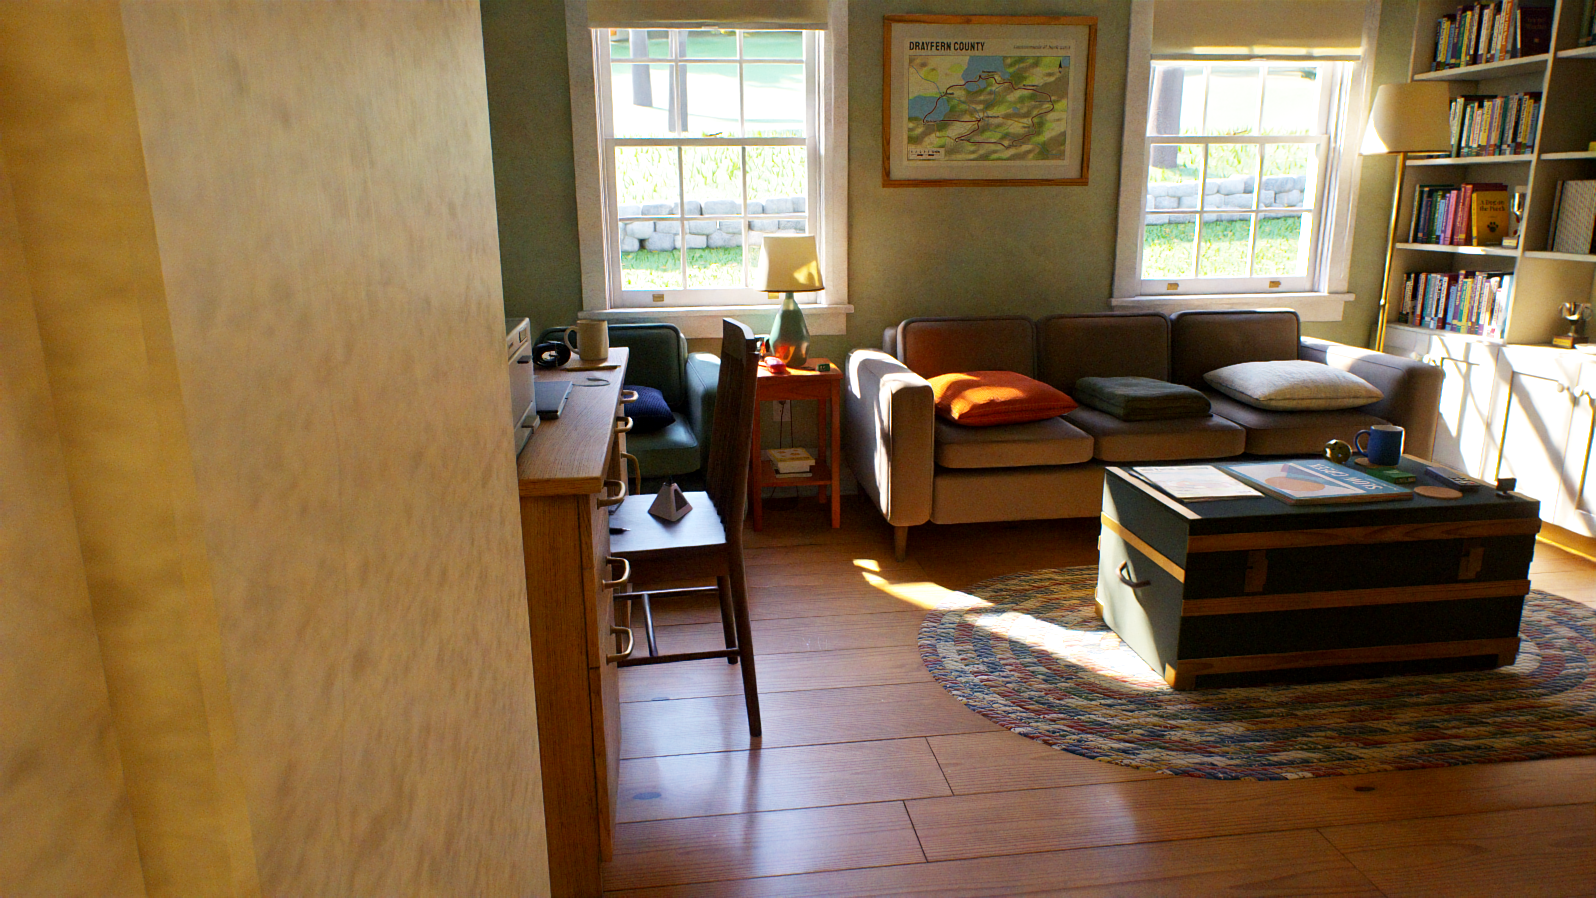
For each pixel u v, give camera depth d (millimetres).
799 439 4049
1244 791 2045
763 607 2985
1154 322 3763
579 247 3750
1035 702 2407
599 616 1673
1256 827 1929
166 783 61
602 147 3718
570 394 2193
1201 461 3375
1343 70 3992
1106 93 3873
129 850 59
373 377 94
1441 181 4101
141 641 59
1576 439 3296
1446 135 3650
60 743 53
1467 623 2486
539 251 3753
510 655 164
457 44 141
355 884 83
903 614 2925
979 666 2586
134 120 53
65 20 51
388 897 92
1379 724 2285
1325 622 2435
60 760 53
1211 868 1814
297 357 75
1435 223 3979
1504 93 3900
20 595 50
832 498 3661
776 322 3692
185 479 58
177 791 62
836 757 2185
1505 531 2429
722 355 2433
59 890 52
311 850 74
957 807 2002
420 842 104
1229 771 2107
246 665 64
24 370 51
